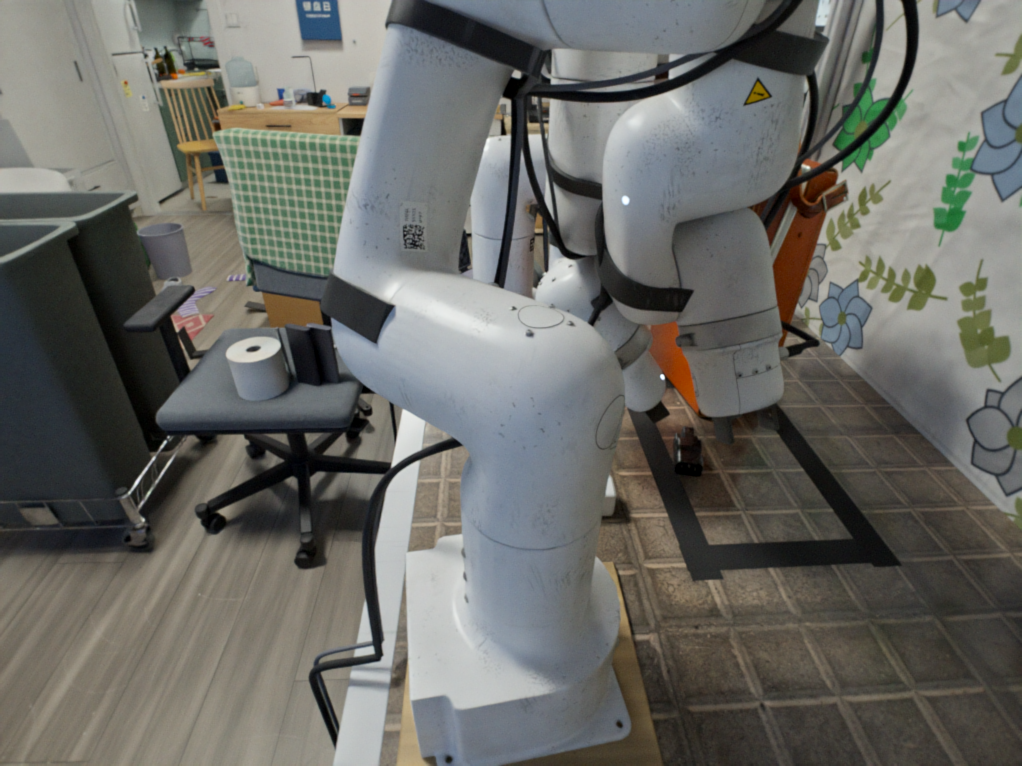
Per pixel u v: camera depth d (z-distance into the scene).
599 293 0.476
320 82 3.716
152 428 1.642
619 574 0.471
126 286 1.451
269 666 1.257
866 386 0.730
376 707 0.376
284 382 1.374
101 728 1.130
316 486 1.754
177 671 1.240
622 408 0.245
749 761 0.349
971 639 0.423
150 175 4.205
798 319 0.897
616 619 0.344
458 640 0.330
